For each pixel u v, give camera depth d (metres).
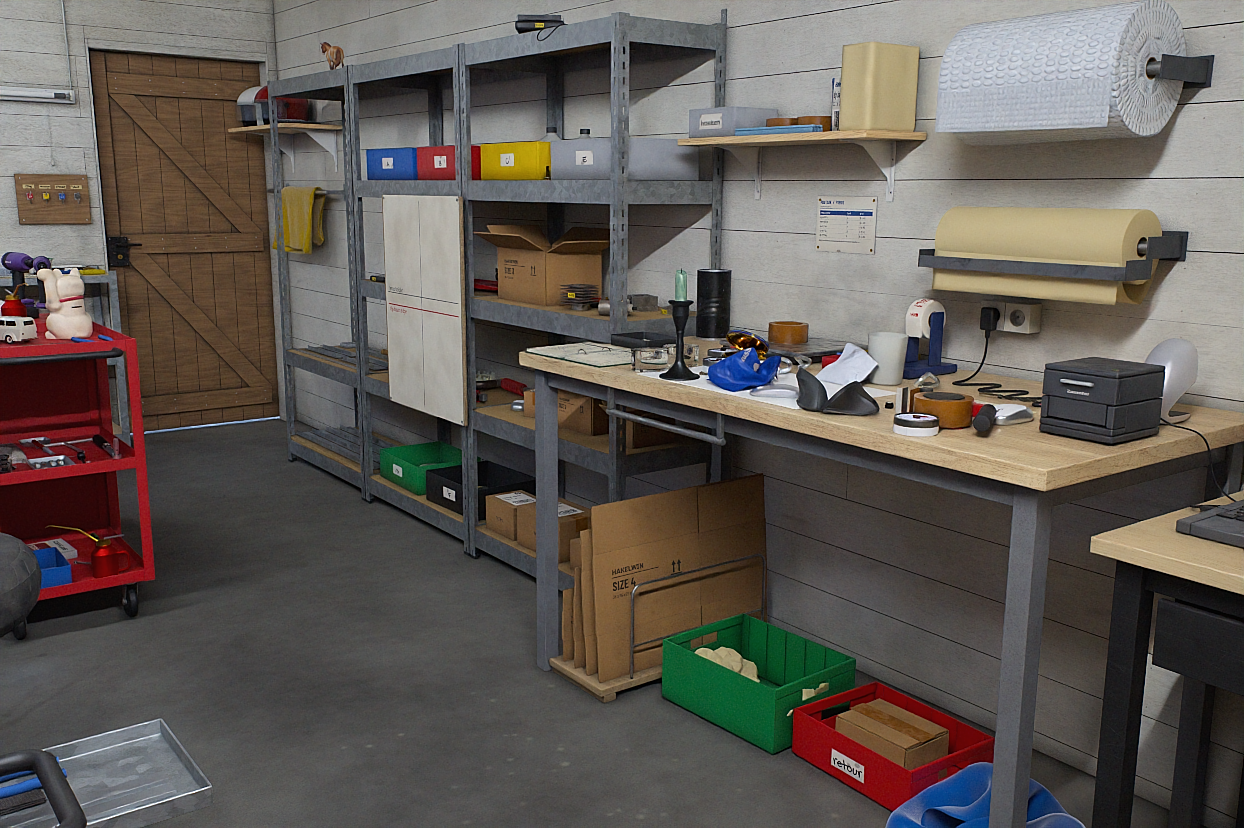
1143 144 2.366
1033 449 1.928
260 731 2.821
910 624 3.022
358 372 4.776
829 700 2.751
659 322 3.349
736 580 3.272
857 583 3.153
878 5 2.869
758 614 3.337
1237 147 2.219
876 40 2.886
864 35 2.915
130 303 6.006
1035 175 2.571
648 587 3.078
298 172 6.085
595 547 2.959
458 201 3.862
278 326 6.429
